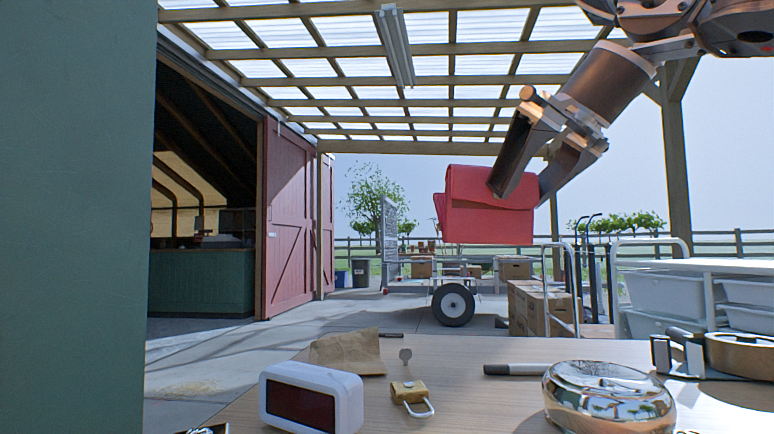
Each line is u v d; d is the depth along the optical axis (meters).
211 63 3.565
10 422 0.422
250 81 4.087
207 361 2.949
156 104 4.918
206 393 2.302
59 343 0.477
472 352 0.691
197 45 3.410
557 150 5.170
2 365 0.416
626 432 0.355
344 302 5.848
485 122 4.804
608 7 0.352
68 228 0.492
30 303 0.445
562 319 2.509
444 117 4.904
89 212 0.522
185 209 7.287
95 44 0.538
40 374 0.454
